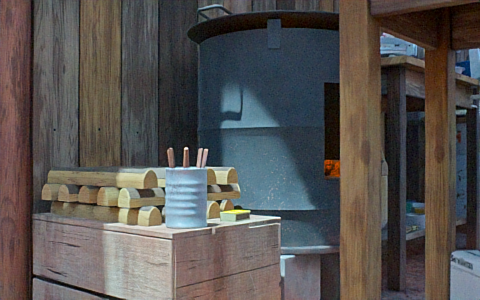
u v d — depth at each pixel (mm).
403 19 1111
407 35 1125
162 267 1237
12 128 1578
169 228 1295
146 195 1371
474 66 2701
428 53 1269
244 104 1655
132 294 1306
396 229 2111
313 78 1626
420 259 2761
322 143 1633
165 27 2065
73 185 1529
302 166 1621
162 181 1413
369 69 953
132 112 1950
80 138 1788
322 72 1634
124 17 1923
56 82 1721
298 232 1619
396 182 2112
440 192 1250
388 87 2133
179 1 2119
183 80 2135
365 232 948
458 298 971
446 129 1242
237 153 1667
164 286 1233
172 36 2092
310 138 1624
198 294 1279
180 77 2123
